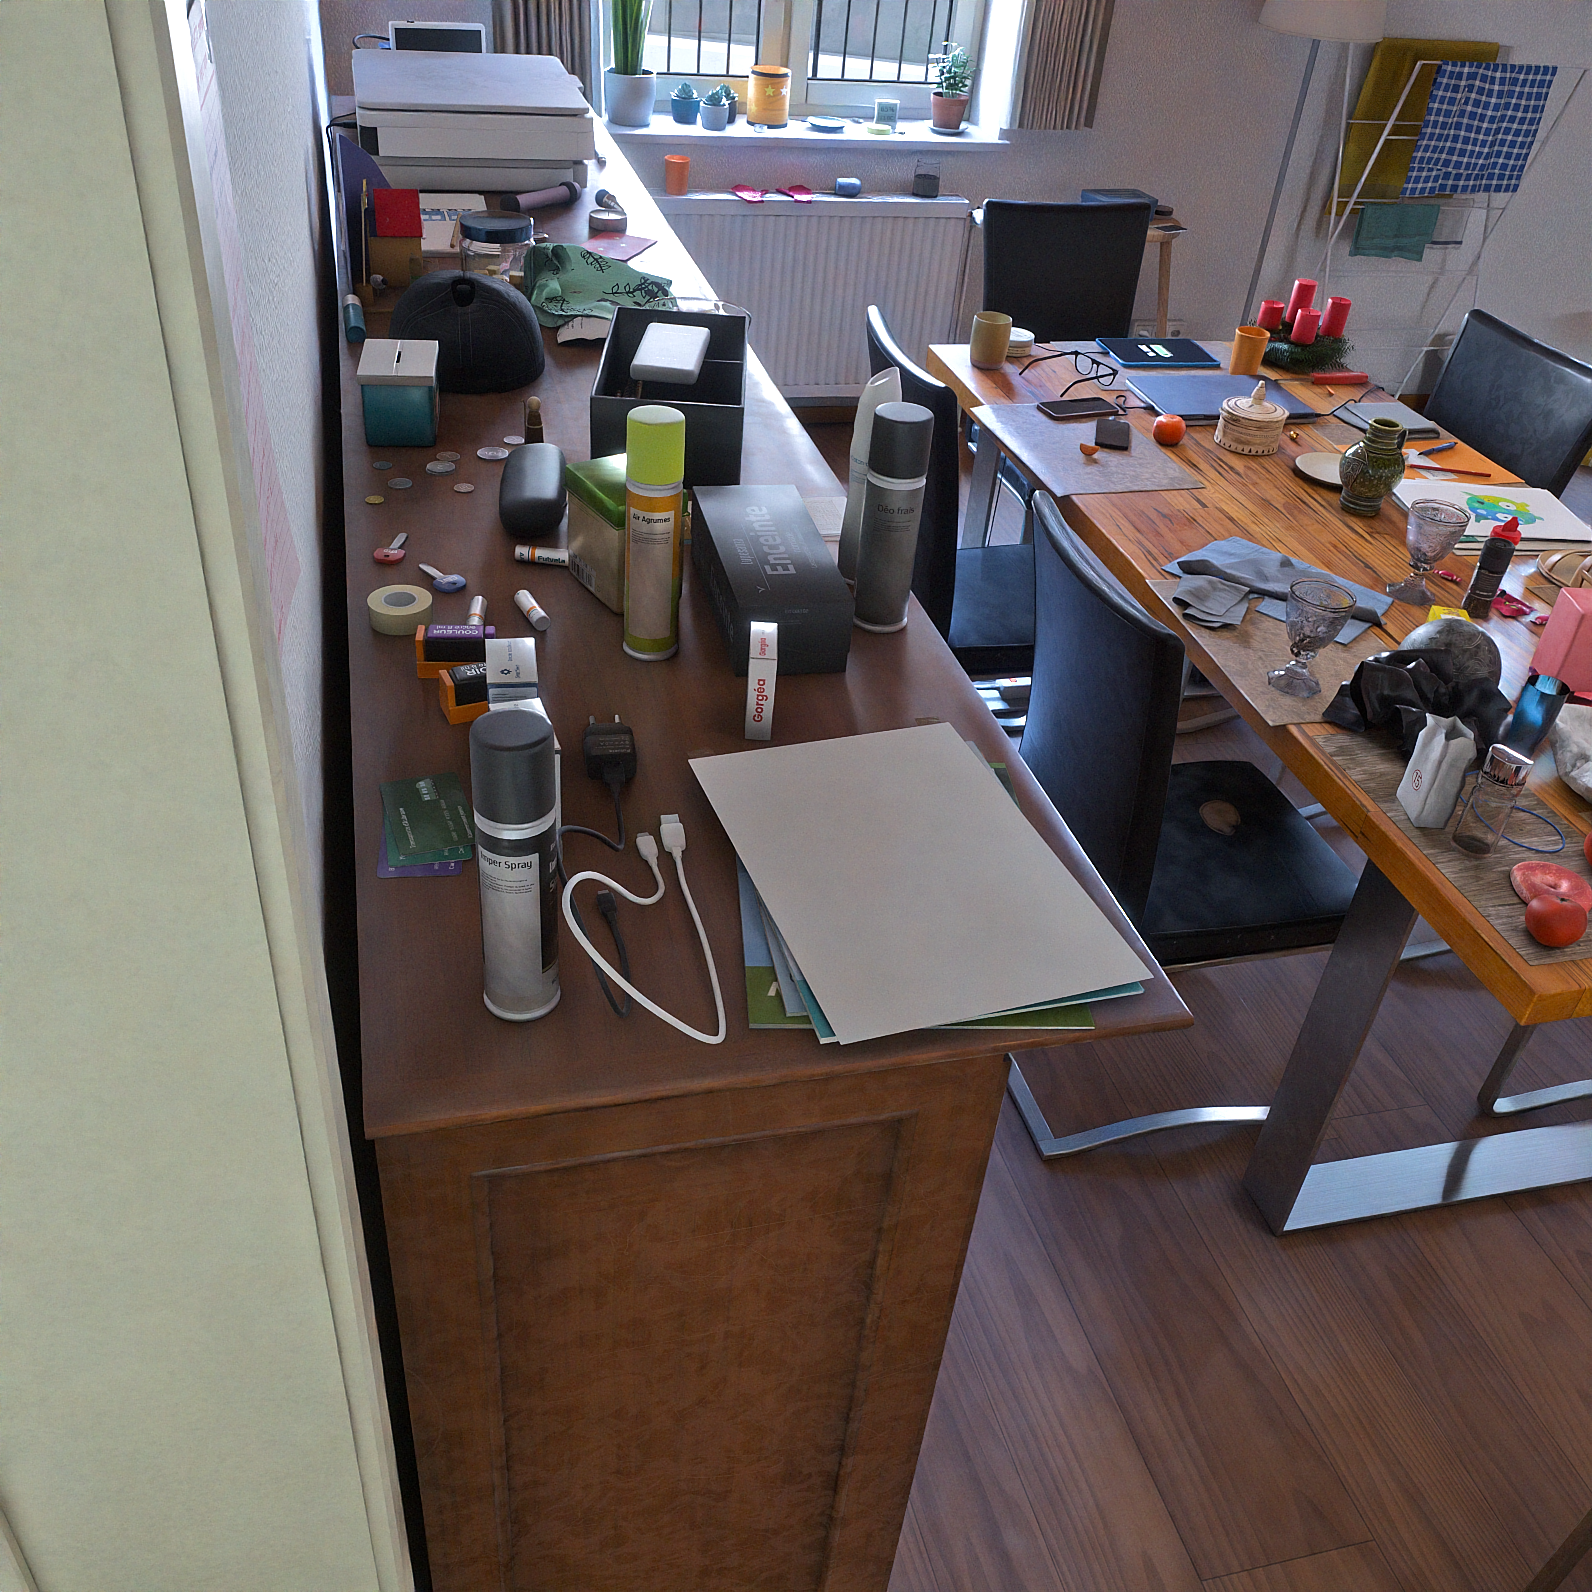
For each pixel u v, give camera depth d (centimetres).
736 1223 103.2
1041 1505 190.0
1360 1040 202.8
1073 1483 192.8
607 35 425.4
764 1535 130.5
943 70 457.7
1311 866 227.1
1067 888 97.3
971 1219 109.0
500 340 162.4
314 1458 81.6
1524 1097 253.7
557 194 226.8
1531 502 273.8
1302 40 452.8
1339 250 497.9
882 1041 86.5
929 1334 116.9
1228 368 328.2
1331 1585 184.4
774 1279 108.2
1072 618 200.6
